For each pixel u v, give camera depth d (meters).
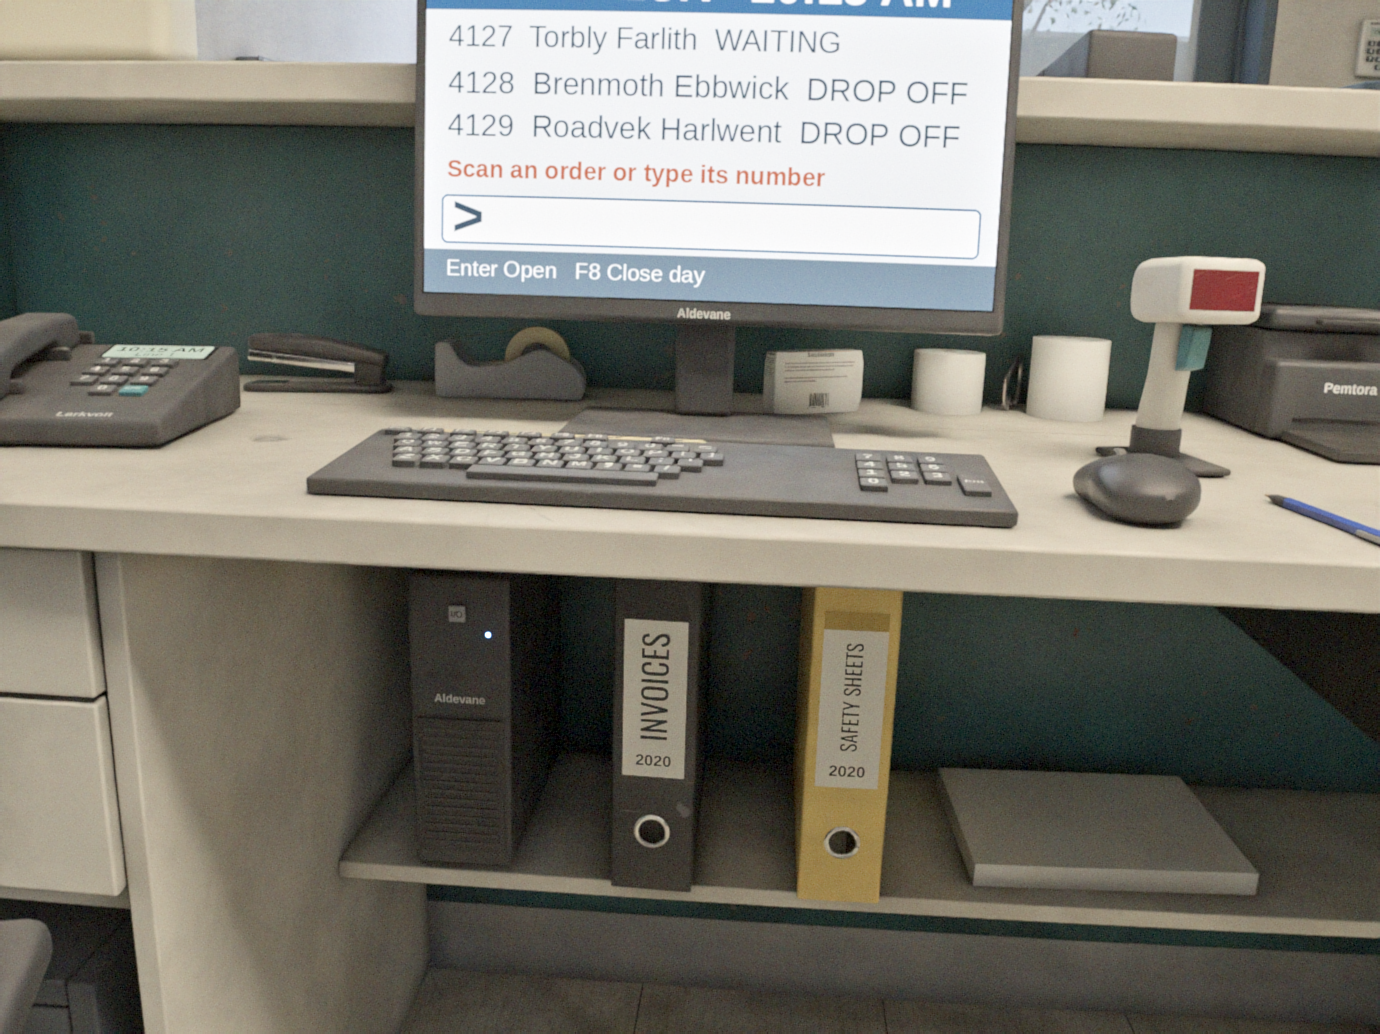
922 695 1.358
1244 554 0.653
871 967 1.448
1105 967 1.426
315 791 1.073
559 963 1.476
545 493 0.713
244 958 0.931
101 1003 0.851
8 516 0.691
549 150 0.943
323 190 1.267
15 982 0.416
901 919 1.429
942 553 0.657
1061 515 0.736
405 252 1.277
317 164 1.261
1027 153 1.210
